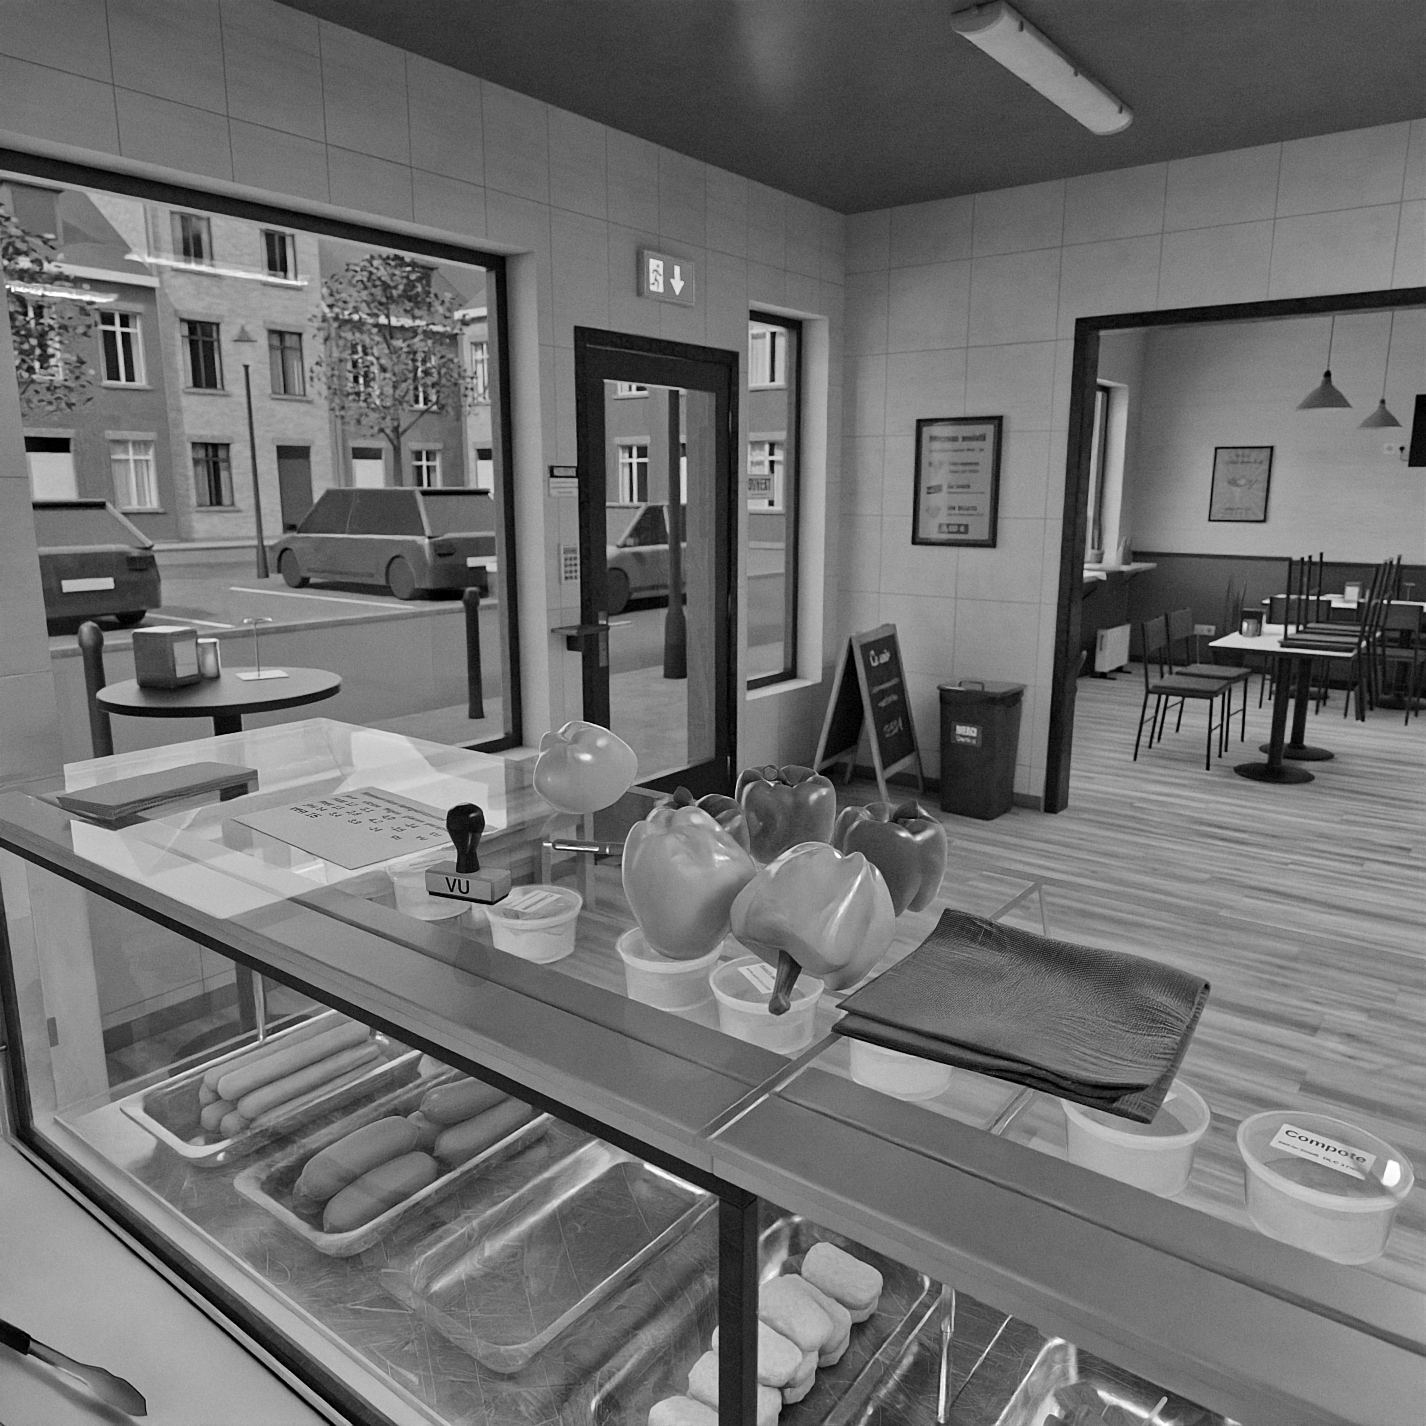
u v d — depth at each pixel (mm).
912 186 5107
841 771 6207
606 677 4638
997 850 4924
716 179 4806
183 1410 850
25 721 2875
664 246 4594
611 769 1016
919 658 5802
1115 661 9367
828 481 5831
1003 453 5348
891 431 5692
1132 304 4882
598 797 1017
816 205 5431
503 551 4327
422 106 3592
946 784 5453
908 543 5735
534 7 3200
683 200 4653
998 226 5188
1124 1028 619
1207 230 4654
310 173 3313
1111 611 9832
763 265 5150
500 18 3276
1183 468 9666
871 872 674
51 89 2744
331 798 1087
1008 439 5322
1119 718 7727
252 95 3145
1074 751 6764
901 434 5660
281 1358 882
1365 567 8884
